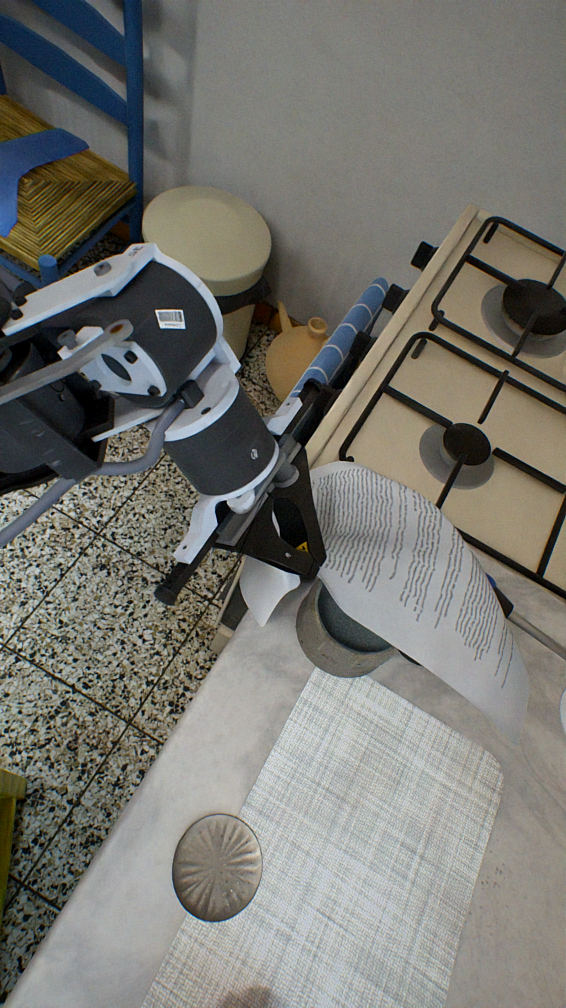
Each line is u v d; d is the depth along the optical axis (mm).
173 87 1458
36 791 1227
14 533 331
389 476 704
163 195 1468
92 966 395
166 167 1631
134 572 1454
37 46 1410
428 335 767
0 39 1450
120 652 1369
